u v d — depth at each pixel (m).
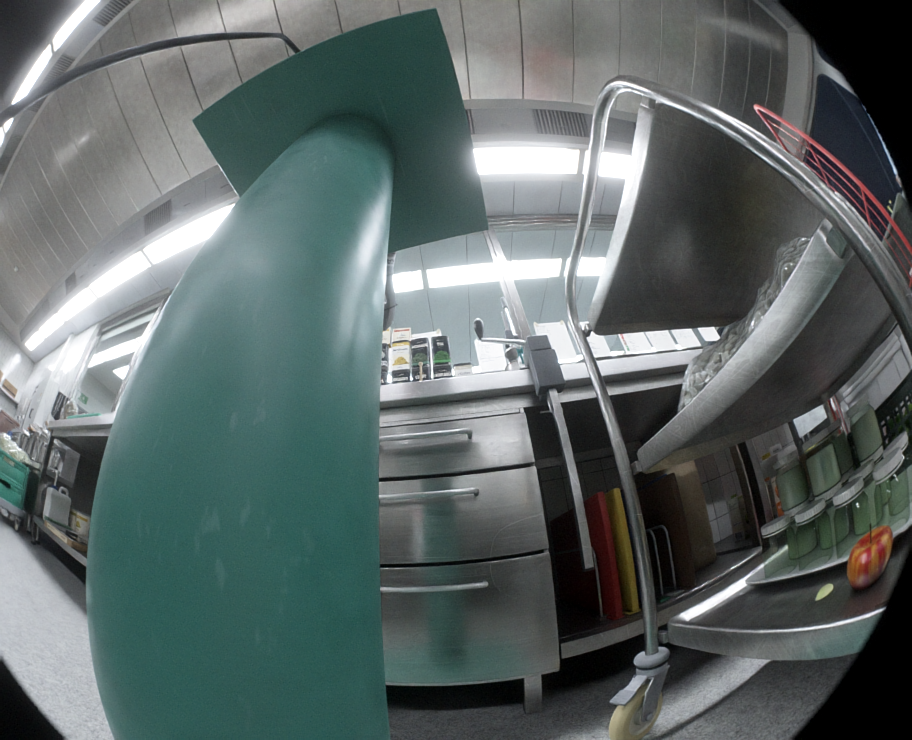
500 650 0.468
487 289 3.385
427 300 3.487
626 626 0.449
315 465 0.093
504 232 2.773
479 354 1.836
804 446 0.249
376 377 0.152
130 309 2.920
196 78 1.292
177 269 2.679
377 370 0.156
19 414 2.441
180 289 0.108
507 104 1.902
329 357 0.117
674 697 0.253
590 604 0.668
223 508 0.068
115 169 1.638
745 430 0.450
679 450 0.467
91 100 0.819
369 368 0.142
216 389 0.083
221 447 0.076
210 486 0.069
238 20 0.974
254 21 1.037
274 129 0.285
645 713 0.206
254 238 0.123
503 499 0.646
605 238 2.774
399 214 0.417
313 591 0.073
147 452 0.066
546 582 0.534
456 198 0.400
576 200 2.442
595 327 0.638
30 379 2.977
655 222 0.413
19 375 2.748
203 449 0.073
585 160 2.087
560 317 3.793
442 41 0.215
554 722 0.344
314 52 0.210
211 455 0.073
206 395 0.081
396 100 0.278
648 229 0.427
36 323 2.571
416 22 0.193
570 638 0.480
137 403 0.075
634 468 0.460
